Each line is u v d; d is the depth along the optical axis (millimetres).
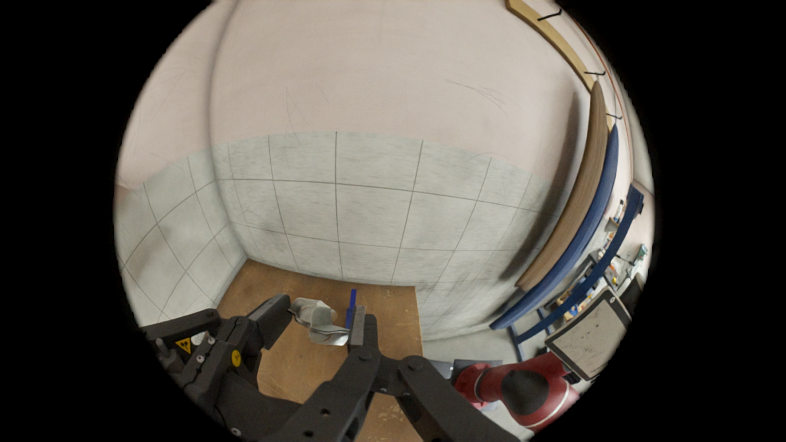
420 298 516
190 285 154
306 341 269
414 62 178
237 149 242
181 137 113
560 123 181
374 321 73
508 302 651
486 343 839
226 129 211
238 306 275
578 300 333
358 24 133
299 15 98
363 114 229
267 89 185
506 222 339
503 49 129
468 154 259
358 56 172
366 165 276
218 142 223
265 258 426
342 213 328
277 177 284
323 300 385
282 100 203
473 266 426
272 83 181
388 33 146
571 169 238
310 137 246
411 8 108
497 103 200
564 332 76
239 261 390
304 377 184
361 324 64
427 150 260
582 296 311
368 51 167
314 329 60
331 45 156
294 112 219
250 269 401
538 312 952
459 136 243
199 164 199
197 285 180
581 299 307
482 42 133
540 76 135
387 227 346
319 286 423
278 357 206
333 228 349
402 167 277
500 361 307
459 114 222
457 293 511
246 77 158
